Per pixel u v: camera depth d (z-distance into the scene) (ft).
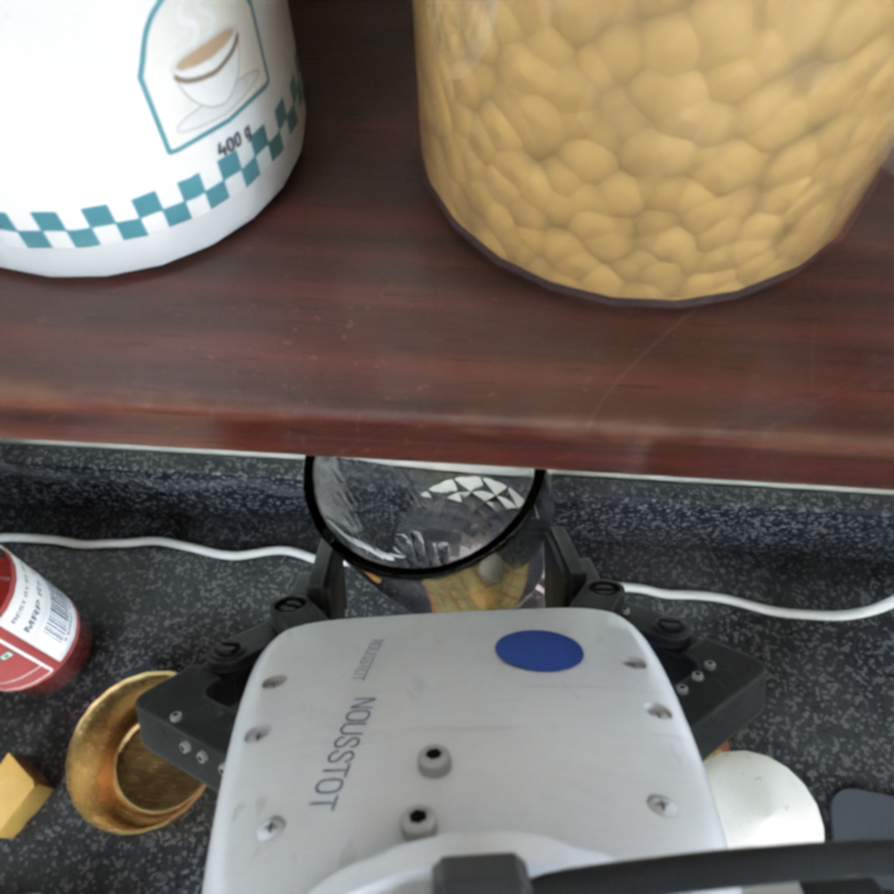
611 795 0.439
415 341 0.539
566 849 0.355
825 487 1.591
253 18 0.501
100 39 0.430
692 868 0.311
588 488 1.602
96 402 0.519
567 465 0.540
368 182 0.624
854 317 0.545
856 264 0.571
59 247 0.532
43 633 1.457
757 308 0.551
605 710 0.515
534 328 0.544
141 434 0.547
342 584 0.871
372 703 0.526
